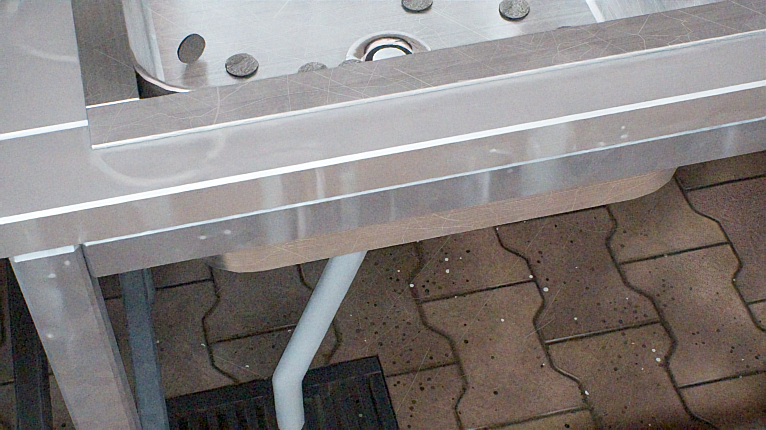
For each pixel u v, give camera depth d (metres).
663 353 1.539
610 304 1.585
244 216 0.619
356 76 0.631
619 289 1.600
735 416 1.483
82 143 0.603
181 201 0.593
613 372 1.520
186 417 1.488
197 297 1.585
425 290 1.596
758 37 0.657
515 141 0.621
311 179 0.604
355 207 0.636
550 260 1.629
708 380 1.515
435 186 0.639
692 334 1.557
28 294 0.620
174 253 0.628
